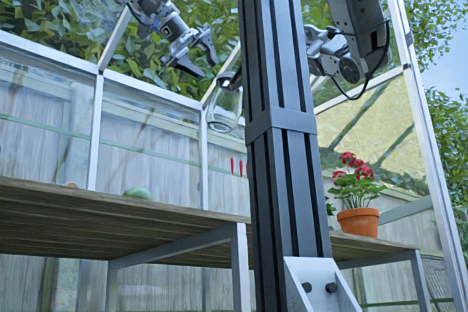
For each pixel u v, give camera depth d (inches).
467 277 54.53
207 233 38.12
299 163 18.04
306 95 19.65
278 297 16.33
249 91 20.89
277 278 16.60
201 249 47.58
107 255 48.70
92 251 45.92
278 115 18.39
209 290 62.45
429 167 58.12
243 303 33.01
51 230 35.59
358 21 28.69
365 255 57.08
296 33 20.91
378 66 30.07
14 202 27.56
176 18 37.34
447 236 54.48
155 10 35.40
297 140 18.45
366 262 58.44
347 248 50.58
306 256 16.56
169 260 54.17
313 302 15.61
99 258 50.54
